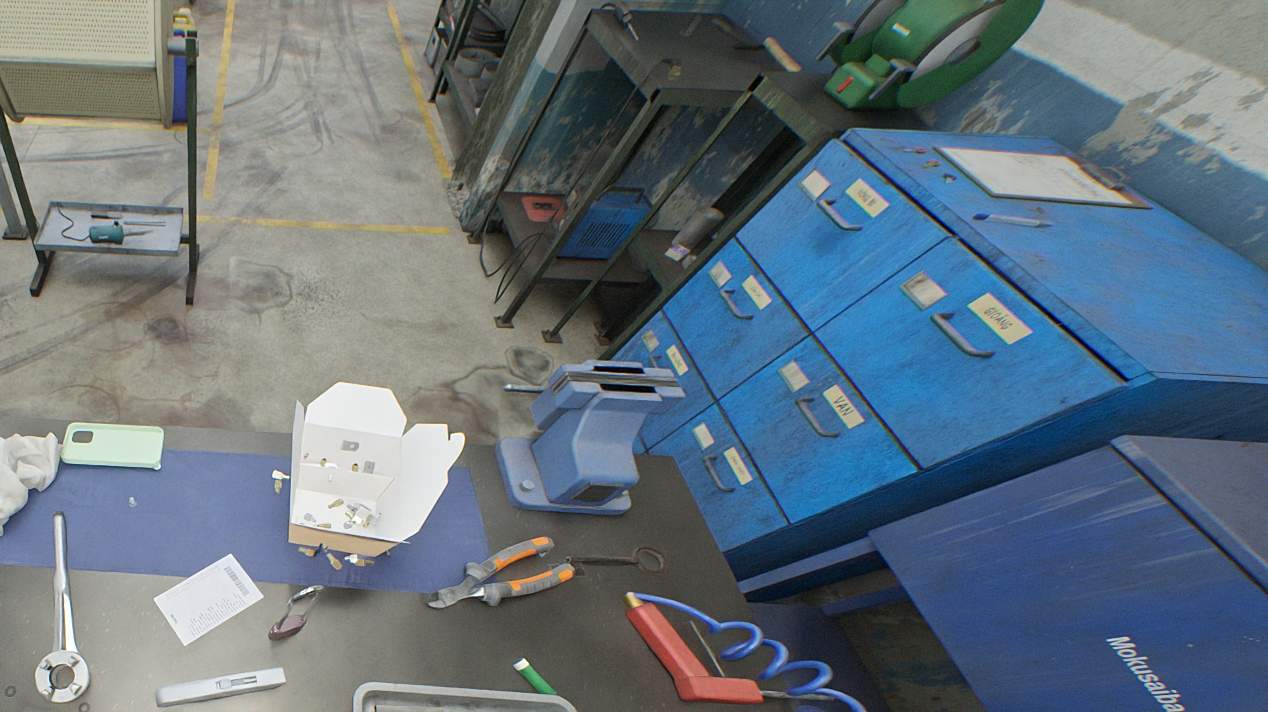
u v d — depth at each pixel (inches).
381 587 21.32
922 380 34.28
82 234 81.77
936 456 33.37
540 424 23.98
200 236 95.36
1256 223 31.36
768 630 48.54
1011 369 30.44
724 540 46.81
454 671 19.62
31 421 25.75
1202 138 33.30
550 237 77.58
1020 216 33.55
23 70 59.58
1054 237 32.34
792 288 42.58
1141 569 25.91
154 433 25.13
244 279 88.93
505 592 20.37
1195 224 33.34
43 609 20.71
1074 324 28.62
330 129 117.61
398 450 22.05
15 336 80.87
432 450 19.45
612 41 62.66
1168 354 26.88
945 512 33.00
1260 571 22.91
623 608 21.01
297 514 23.03
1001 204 34.28
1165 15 34.95
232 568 21.66
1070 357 28.34
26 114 65.67
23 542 22.21
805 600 53.69
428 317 84.34
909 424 34.78
